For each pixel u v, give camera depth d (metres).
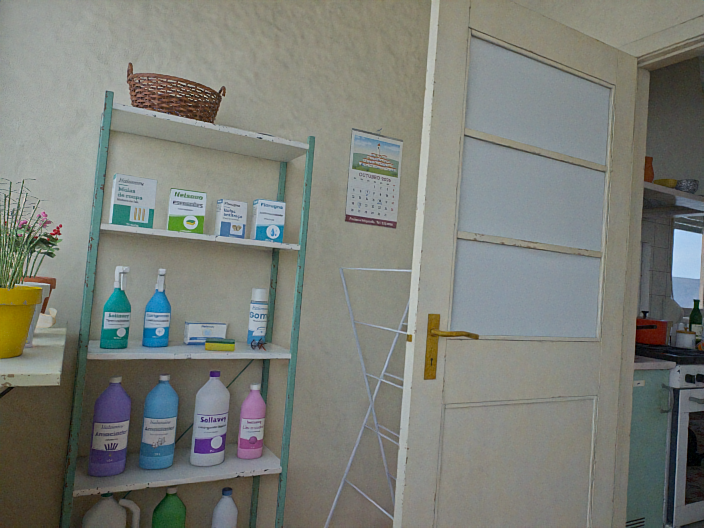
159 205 1.785
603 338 1.742
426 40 2.335
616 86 1.777
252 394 1.771
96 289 1.691
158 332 1.629
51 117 1.630
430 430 1.393
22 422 1.592
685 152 2.712
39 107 1.615
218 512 1.715
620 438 1.839
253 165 1.946
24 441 1.595
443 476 1.423
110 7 1.712
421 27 2.322
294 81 2.026
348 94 2.142
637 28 1.877
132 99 1.592
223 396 1.687
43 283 1.269
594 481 1.719
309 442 2.055
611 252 1.763
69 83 1.654
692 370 2.241
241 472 1.636
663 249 3.210
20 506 1.590
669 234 3.241
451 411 1.437
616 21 1.956
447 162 1.422
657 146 2.589
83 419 1.672
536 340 1.593
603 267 1.746
